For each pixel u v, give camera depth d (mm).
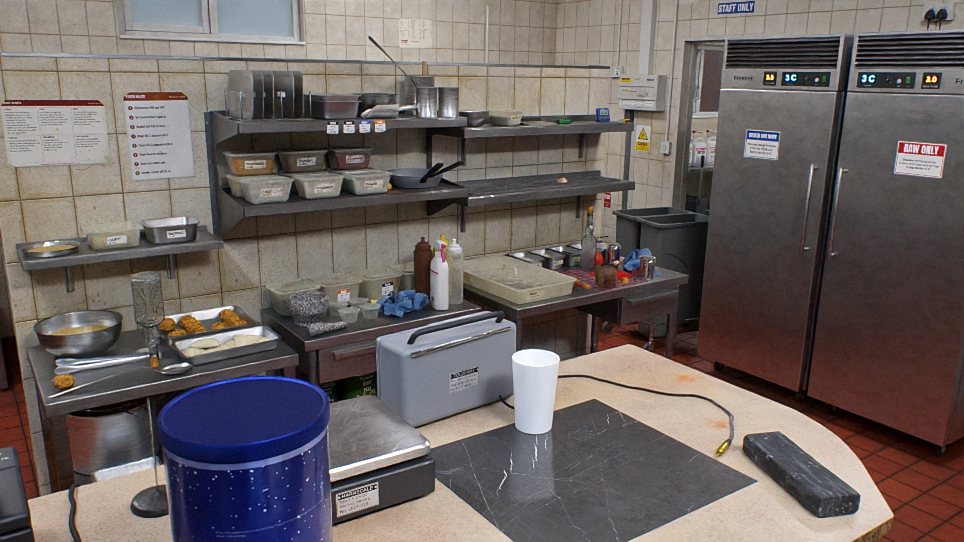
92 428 2387
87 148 2532
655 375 1533
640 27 5785
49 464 2615
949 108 3302
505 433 1272
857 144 3659
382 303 2920
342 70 2984
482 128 3150
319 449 732
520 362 1298
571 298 3112
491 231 3576
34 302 2545
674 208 5331
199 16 4997
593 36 6210
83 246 2533
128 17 4745
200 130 2728
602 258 3600
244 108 2604
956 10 3991
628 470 1158
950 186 3341
